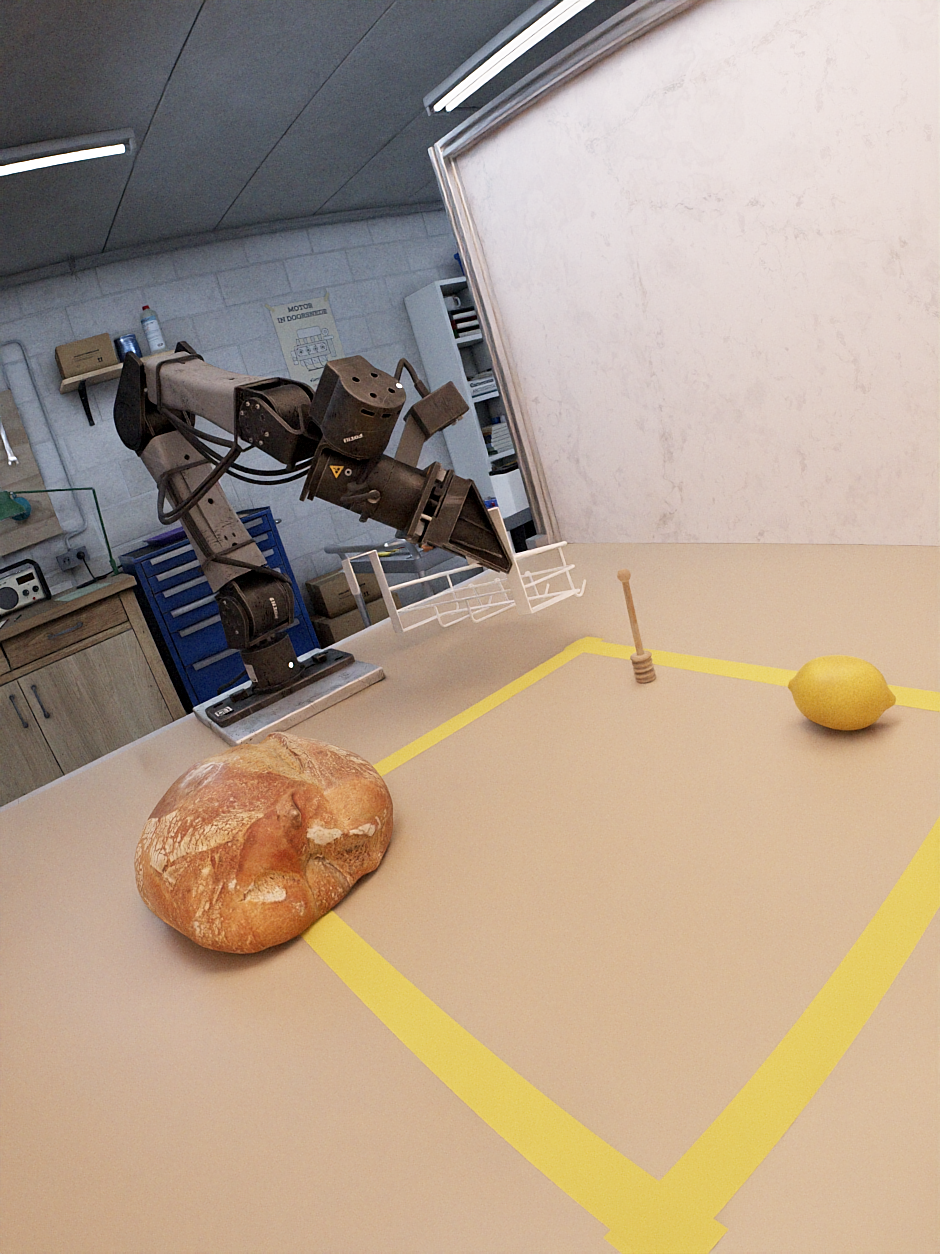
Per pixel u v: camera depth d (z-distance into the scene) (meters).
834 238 0.687
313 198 3.417
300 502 3.844
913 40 0.523
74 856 0.627
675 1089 0.269
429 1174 0.260
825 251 0.701
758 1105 0.248
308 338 3.769
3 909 0.559
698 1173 0.229
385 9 1.807
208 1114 0.313
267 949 0.434
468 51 2.236
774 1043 0.274
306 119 2.451
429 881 0.461
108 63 1.609
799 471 0.845
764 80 0.656
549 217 0.975
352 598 3.751
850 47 0.571
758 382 0.839
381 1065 0.325
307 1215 0.250
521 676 0.745
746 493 0.921
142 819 0.667
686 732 0.545
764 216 0.737
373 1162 0.271
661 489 1.033
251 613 0.798
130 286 3.205
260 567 0.807
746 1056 0.273
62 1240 0.247
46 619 2.571
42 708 2.589
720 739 0.520
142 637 2.840
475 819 0.517
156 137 2.172
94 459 3.210
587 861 0.435
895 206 0.620
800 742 0.483
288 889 0.434
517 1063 0.306
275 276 3.624
